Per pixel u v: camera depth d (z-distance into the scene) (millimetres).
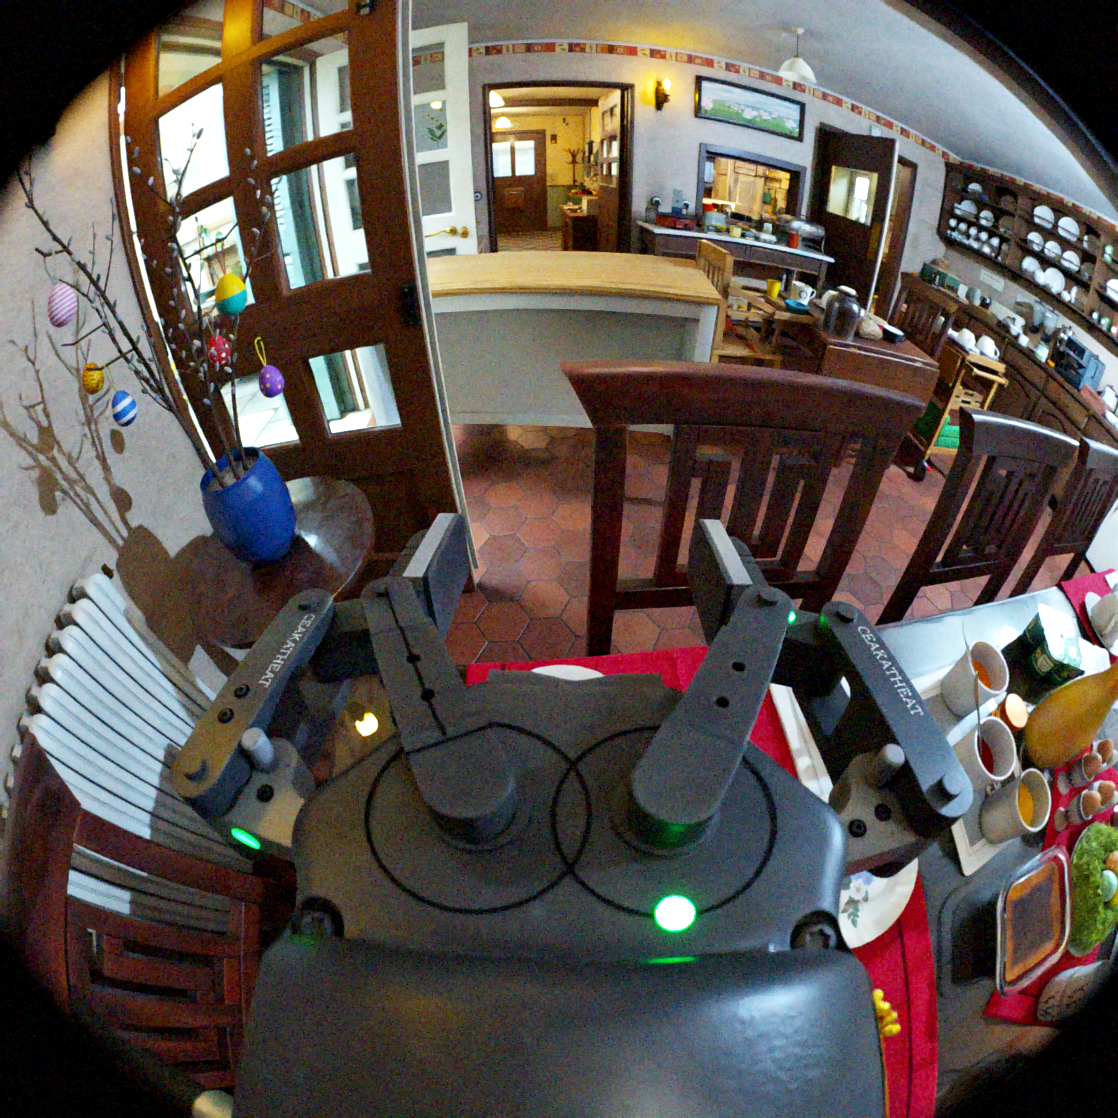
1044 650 481
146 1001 134
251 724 65
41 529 440
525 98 3898
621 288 1231
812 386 485
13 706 318
